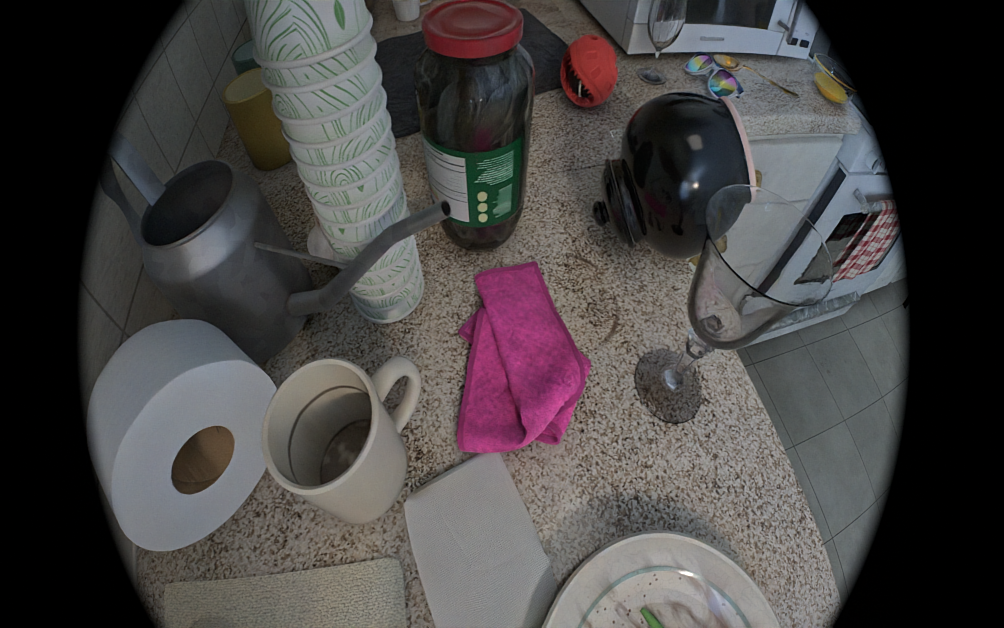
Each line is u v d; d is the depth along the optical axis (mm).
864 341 1436
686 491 304
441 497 298
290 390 251
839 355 1406
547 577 270
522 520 292
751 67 675
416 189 483
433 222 223
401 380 355
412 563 281
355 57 213
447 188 355
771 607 240
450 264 423
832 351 1415
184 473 258
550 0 808
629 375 356
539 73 620
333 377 268
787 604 257
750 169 317
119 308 310
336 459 312
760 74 635
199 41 491
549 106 576
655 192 334
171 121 421
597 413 338
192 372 216
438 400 345
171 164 419
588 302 397
